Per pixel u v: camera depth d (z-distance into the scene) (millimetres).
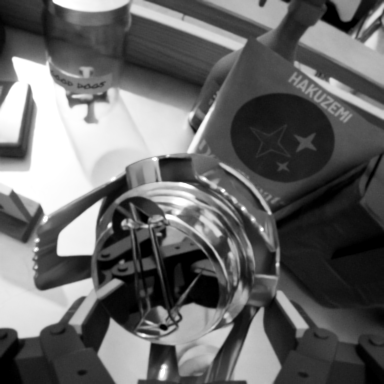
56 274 123
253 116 256
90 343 105
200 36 377
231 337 132
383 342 87
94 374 67
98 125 378
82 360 72
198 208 118
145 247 107
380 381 84
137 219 106
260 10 448
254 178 308
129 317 115
